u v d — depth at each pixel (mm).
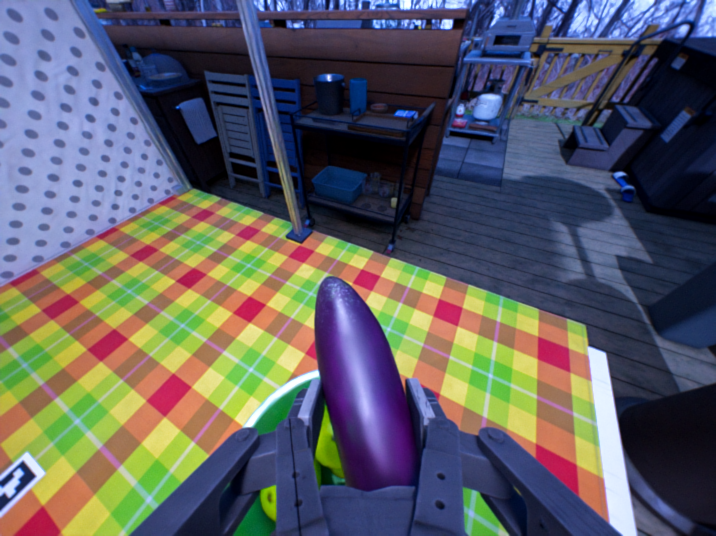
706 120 1828
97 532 332
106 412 428
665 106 2295
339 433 125
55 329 541
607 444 386
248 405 430
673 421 832
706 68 1930
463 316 541
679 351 1288
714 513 766
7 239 612
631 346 1310
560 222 2029
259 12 1518
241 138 2172
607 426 402
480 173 2620
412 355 484
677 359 1260
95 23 602
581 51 2997
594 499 343
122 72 673
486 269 1698
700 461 755
